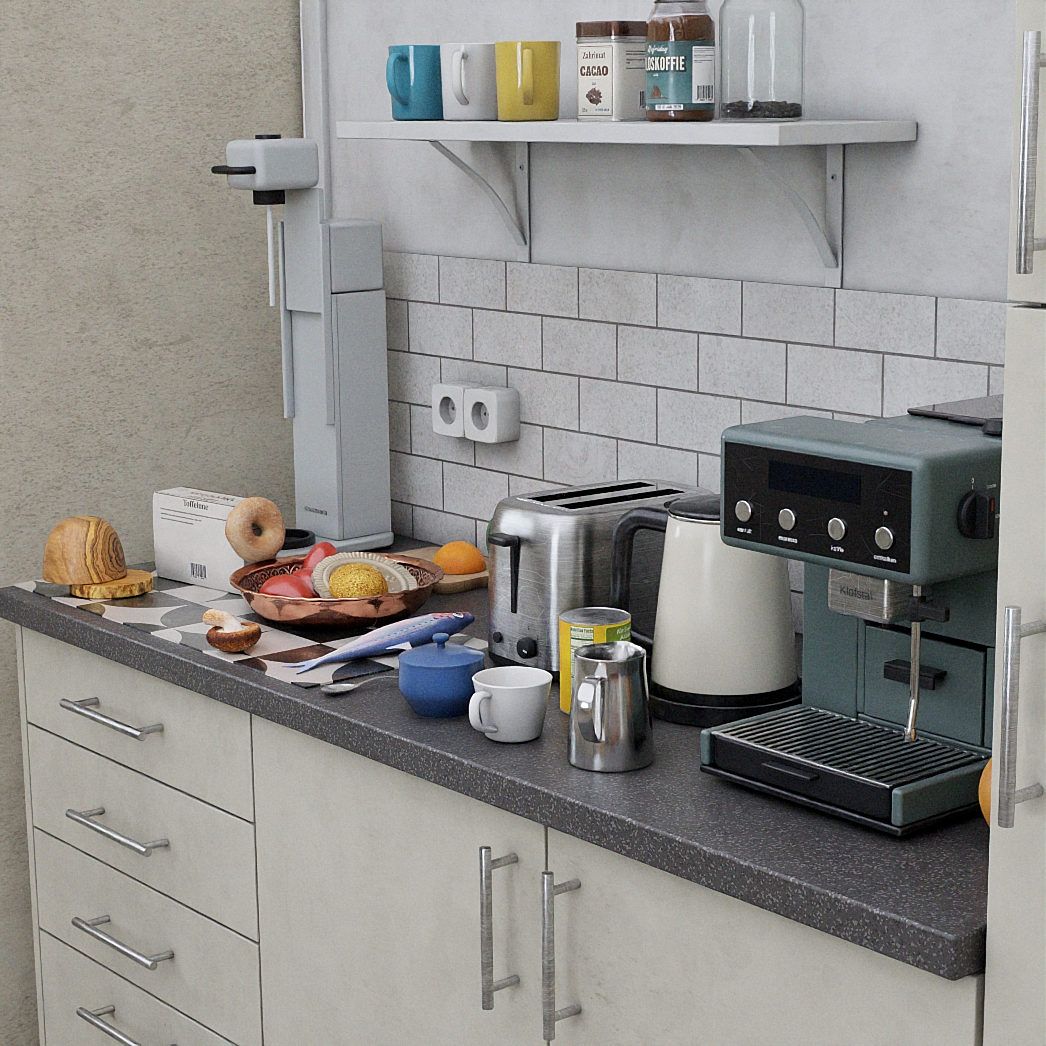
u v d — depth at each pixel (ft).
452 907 7.431
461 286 10.042
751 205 8.594
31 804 9.854
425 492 10.470
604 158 9.213
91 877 9.485
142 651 8.658
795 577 8.650
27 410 10.114
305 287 10.048
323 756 7.926
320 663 8.214
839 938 6.030
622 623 7.526
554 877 6.975
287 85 10.762
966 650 6.543
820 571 6.969
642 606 8.069
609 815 6.569
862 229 8.171
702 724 7.415
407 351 10.429
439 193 10.112
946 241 7.874
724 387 8.813
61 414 10.229
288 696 7.877
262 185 9.678
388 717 7.586
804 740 6.694
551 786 6.816
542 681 7.374
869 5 8.001
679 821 6.478
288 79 10.761
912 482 6.110
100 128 10.146
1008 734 5.297
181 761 8.736
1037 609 5.354
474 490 10.172
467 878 7.341
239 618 8.999
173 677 8.495
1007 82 7.576
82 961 9.663
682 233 8.913
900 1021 5.895
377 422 10.260
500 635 8.153
